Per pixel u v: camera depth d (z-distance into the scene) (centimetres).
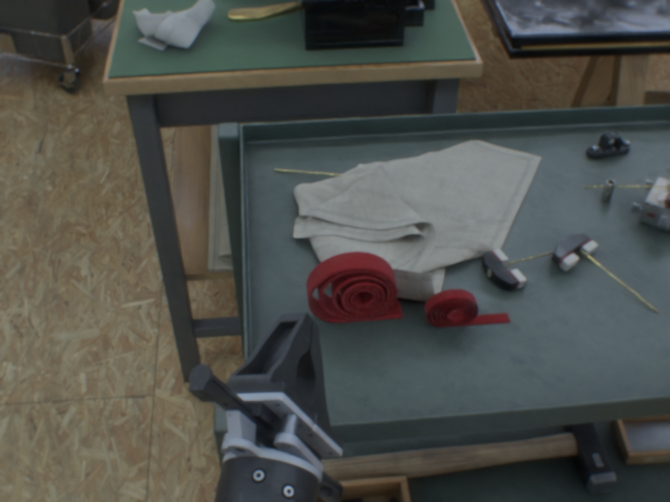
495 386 72.1
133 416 173.6
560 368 73.5
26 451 166.9
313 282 74.4
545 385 72.1
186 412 174.5
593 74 174.3
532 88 268.6
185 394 178.0
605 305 79.2
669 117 101.9
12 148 244.5
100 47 288.9
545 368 73.5
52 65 280.1
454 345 75.6
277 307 79.1
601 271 82.6
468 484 99.8
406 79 129.7
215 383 41.5
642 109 100.7
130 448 167.8
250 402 44.7
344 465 98.7
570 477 100.4
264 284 81.3
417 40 133.4
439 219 88.1
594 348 75.2
